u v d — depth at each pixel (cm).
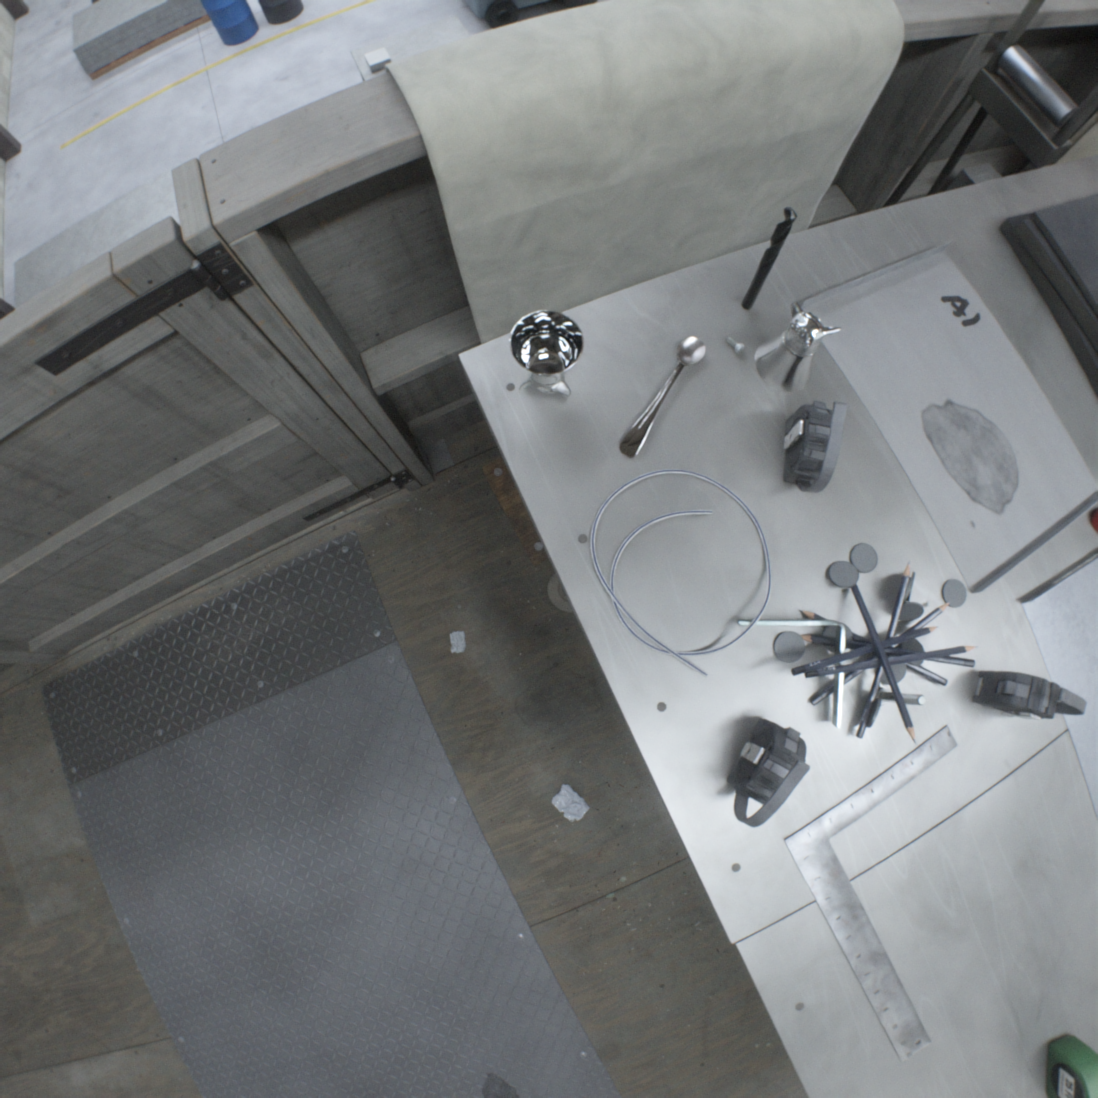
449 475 161.6
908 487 57.0
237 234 58.9
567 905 140.4
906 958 48.1
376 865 141.9
